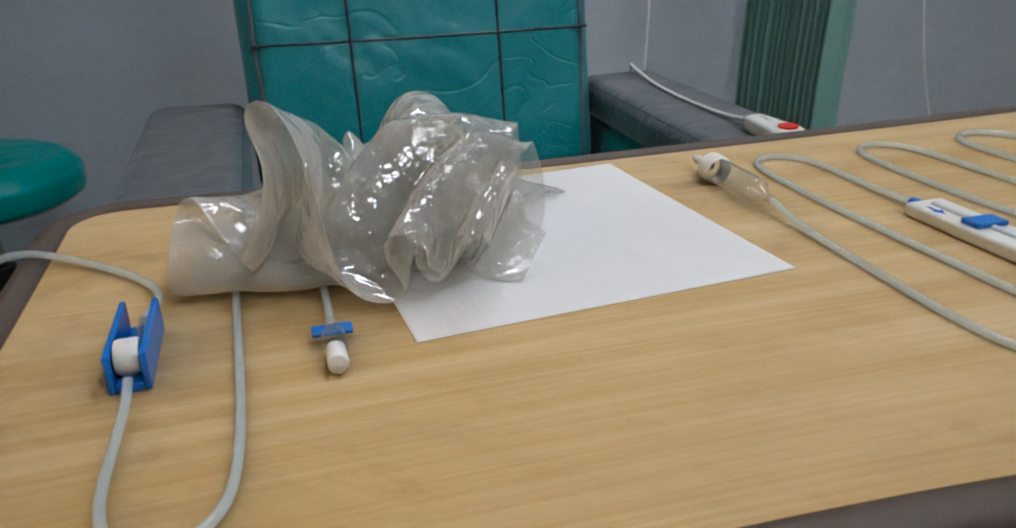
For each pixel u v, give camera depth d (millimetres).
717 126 1027
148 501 269
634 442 288
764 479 270
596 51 2062
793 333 357
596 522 253
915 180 534
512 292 400
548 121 1266
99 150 1853
